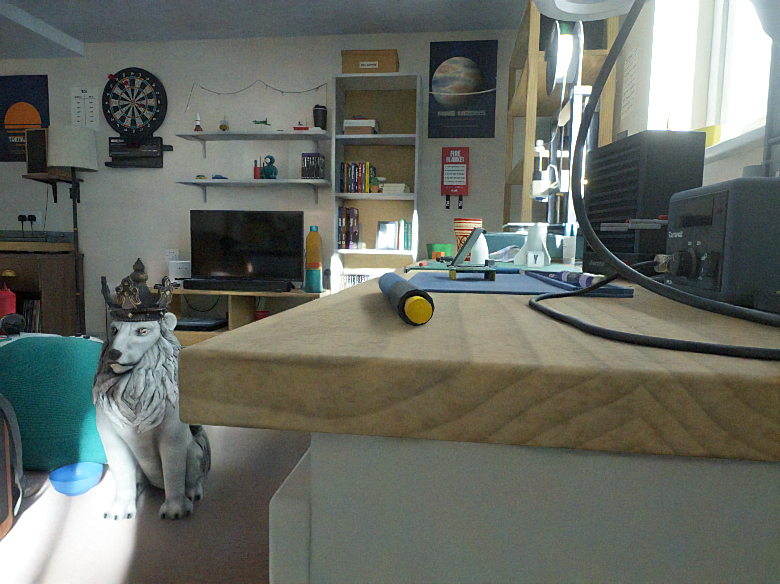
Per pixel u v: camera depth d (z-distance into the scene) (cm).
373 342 22.3
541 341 23.2
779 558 19.0
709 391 17.8
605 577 19.9
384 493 20.7
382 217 345.8
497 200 338.3
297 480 23.6
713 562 19.3
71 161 329.5
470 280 59.3
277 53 347.8
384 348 21.0
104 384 140.3
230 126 356.5
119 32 344.3
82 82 367.2
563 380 18.4
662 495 19.3
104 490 170.6
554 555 20.0
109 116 363.3
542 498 19.9
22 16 313.4
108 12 314.3
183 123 360.5
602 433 18.4
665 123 160.0
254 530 148.6
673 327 28.2
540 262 102.2
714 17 154.8
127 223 372.5
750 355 20.3
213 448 206.9
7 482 142.4
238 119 355.3
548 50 153.2
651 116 160.3
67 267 362.5
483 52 330.9
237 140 356.7
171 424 146.5
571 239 137.4
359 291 46.3
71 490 163.0
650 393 18.1
